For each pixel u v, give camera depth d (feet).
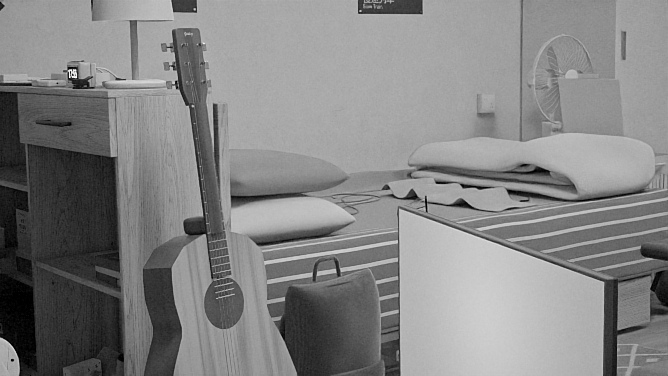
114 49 12.412
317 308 8.688
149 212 8.439
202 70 7.937
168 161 8.500
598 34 15.255
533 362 6.822
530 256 6.780
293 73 13.962
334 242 9.761
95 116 8.354
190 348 7.647
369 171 14.345
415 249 8.573
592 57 15.376
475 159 13.213
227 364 7.824
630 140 12.688
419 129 15.377
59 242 9.982
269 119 13.801
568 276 6.354
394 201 12.349
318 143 14.310
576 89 13.993
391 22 14.882
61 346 10.090
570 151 12.330
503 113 16.384
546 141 12.524
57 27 11.975
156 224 8.487
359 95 14.657
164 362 7.635
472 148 13.778
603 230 11.824
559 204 11.756
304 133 14.156
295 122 14.052
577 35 15.558
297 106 14.048
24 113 9.534
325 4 14.171
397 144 15.152
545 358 6.672
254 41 13.555
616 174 12.132
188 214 8.654
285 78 13.893
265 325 8.184
